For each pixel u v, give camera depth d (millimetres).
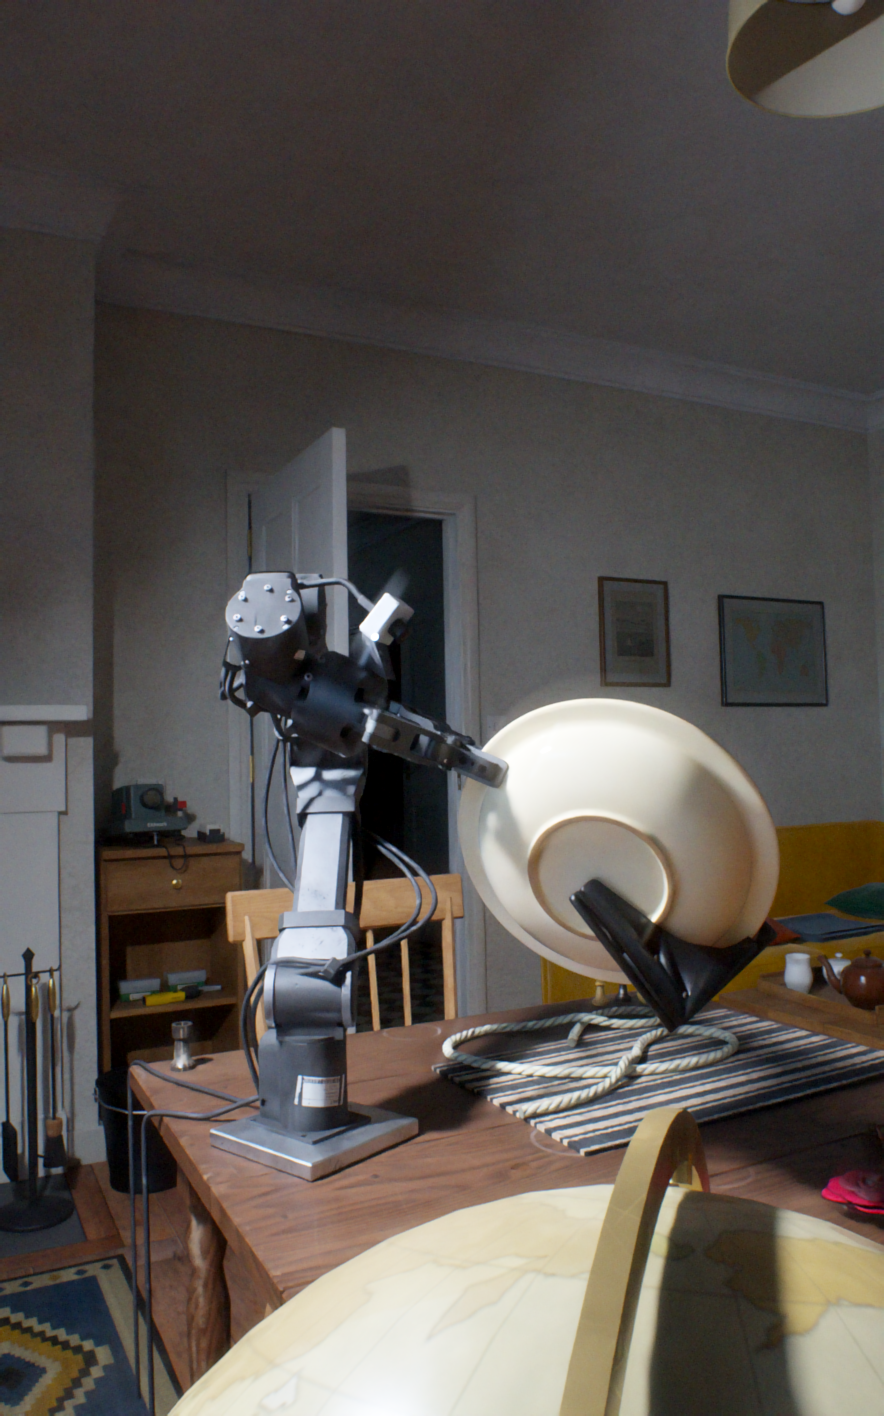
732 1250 256
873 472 4951
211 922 3385
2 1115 2704
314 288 3573
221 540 3502
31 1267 2228
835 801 4759
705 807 727
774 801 4586
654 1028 1341
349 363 3749
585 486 4200
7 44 2285
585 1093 1060
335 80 2467
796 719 4671
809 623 4720
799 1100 1060
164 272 3375
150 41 2301
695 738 731
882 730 4909
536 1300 240
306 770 1130
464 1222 295
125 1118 2607
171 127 2635
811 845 4424
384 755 6429
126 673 3337
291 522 3152
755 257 3431
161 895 2988
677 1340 222
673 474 4414
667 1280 242
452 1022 1412
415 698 6210
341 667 815
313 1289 293
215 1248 1177
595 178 2934
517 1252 262
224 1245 1188
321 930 1012
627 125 2677
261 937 1669
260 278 3485
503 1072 1171
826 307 3835
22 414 2852
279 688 826
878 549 4927
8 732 2679
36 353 2876
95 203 2910
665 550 4373
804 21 1822
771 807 4576
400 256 3387
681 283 3624
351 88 2500
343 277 3529
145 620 3373
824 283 3631
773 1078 1122
